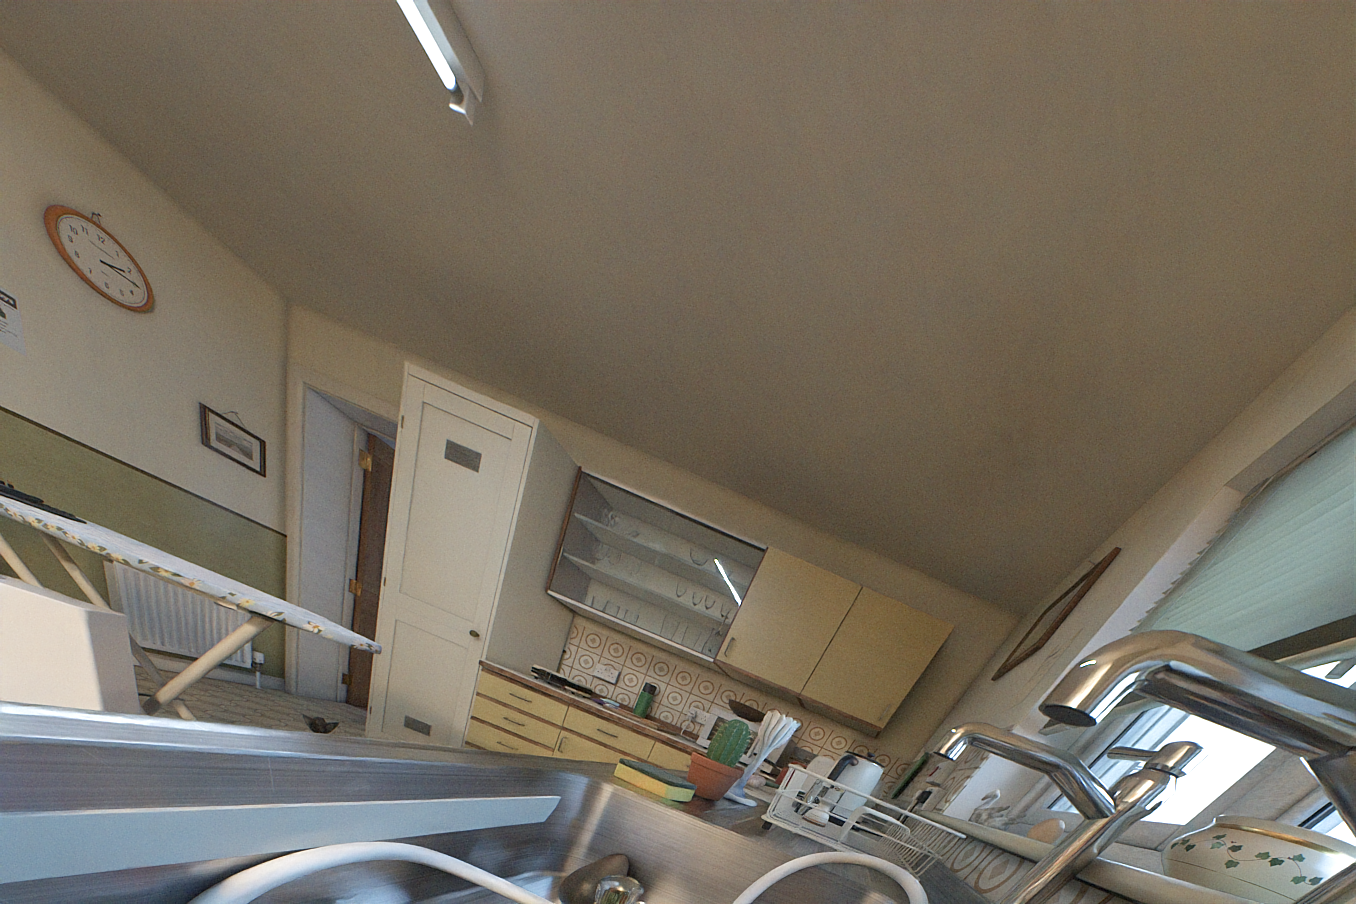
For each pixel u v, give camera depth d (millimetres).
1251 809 459
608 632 2489
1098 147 714
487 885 390
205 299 1880
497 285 1483
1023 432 1242
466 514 1888
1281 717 131
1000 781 1047
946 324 1054
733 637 2142
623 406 1837
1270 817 439
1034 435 1237
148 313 1795
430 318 1785
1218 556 728
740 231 1037
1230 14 571
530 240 1275
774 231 1010
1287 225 715
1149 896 278
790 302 1150
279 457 2318
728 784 686
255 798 233
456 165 1152
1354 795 141
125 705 1082
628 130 937
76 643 955
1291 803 431
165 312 1823
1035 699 988
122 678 1053
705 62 797
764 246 1048
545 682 2421
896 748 2540
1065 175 757
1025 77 678
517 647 2265
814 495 1905
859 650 2089
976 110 727
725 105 841
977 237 880
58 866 183
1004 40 654
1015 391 1141
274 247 1746
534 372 1855
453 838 376
